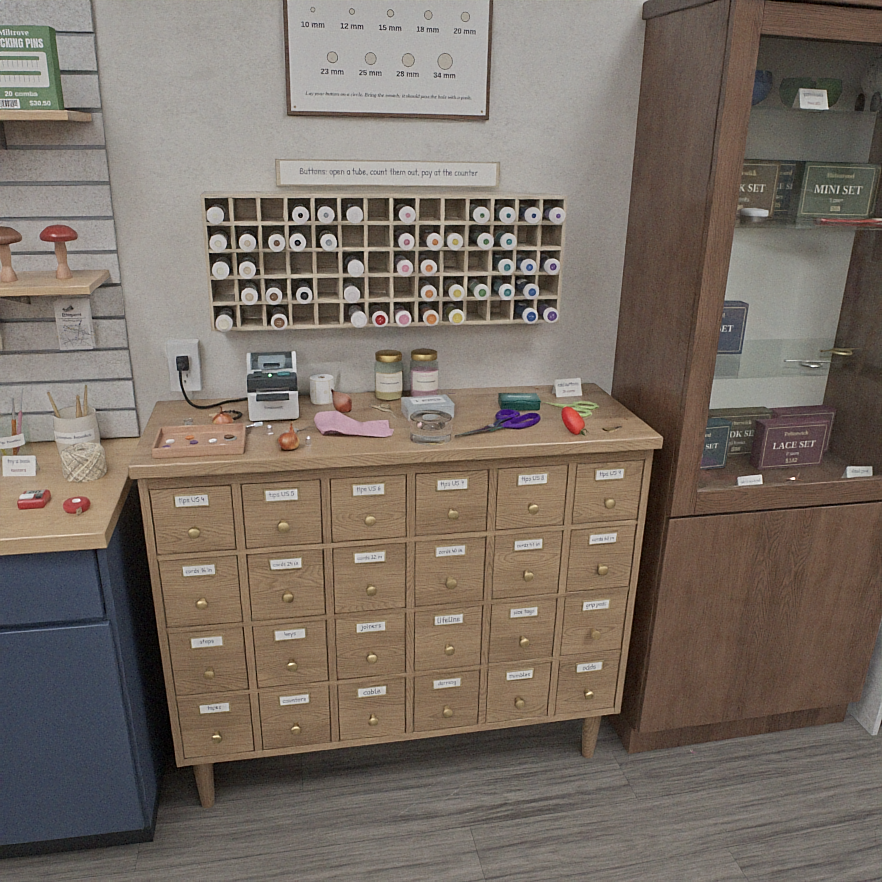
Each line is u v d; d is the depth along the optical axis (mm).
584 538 1832
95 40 1626
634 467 1791
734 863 1823
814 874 1795
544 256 1971
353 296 1781
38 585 1504
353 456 1627
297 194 1717
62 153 1672
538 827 1917
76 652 1570
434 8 1721
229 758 1855
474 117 1820
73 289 1578
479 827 1914
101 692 1613
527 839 1883
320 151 1792
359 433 1713
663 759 2138
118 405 1887
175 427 1689
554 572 1850
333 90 1741
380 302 1931
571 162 1913
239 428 1718
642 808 1977
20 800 1668
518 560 1818
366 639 1813
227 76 1700
